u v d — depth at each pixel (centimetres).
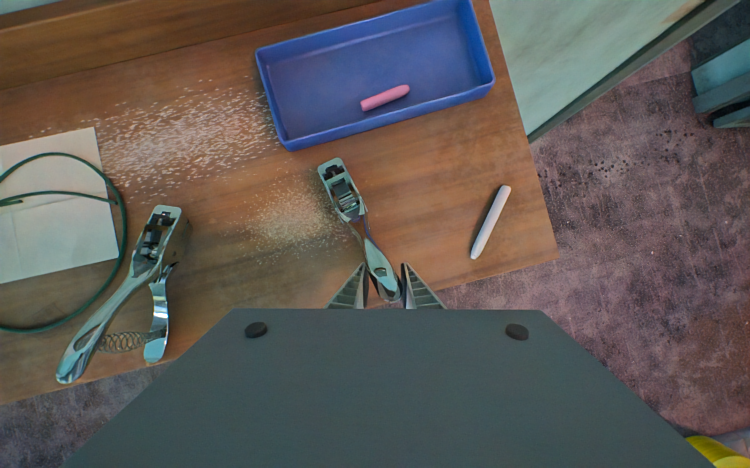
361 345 7.2
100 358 24.7
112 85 25.6
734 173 124.2
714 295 122.2
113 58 25.0
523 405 5.4
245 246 25.3
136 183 25.3
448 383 5.9
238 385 5.9
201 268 25.1
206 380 6.1
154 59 25.7
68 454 115.5
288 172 25.6
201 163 25.5
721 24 126.5
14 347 24.6
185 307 25.0
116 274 25.0
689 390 120.6
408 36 25.9
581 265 121.7
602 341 120.7
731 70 112.8
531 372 6.2
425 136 25.9
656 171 123.7
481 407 5.3
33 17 20.6
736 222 123.5
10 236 24.9
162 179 25.4
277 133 23.5
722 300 122.2
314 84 25.6
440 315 8.7
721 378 121.0
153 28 23.3
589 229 122.3
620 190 123.1
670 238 122.7
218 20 24.0
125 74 25.6
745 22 126.7
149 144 25.4
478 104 26.1
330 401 5.5
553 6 34.7
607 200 122.8
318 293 25.2
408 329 7.9
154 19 22.6
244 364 6.6
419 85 25.7
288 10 24.7
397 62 25.8
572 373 6.2
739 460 100.7
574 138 123.5
